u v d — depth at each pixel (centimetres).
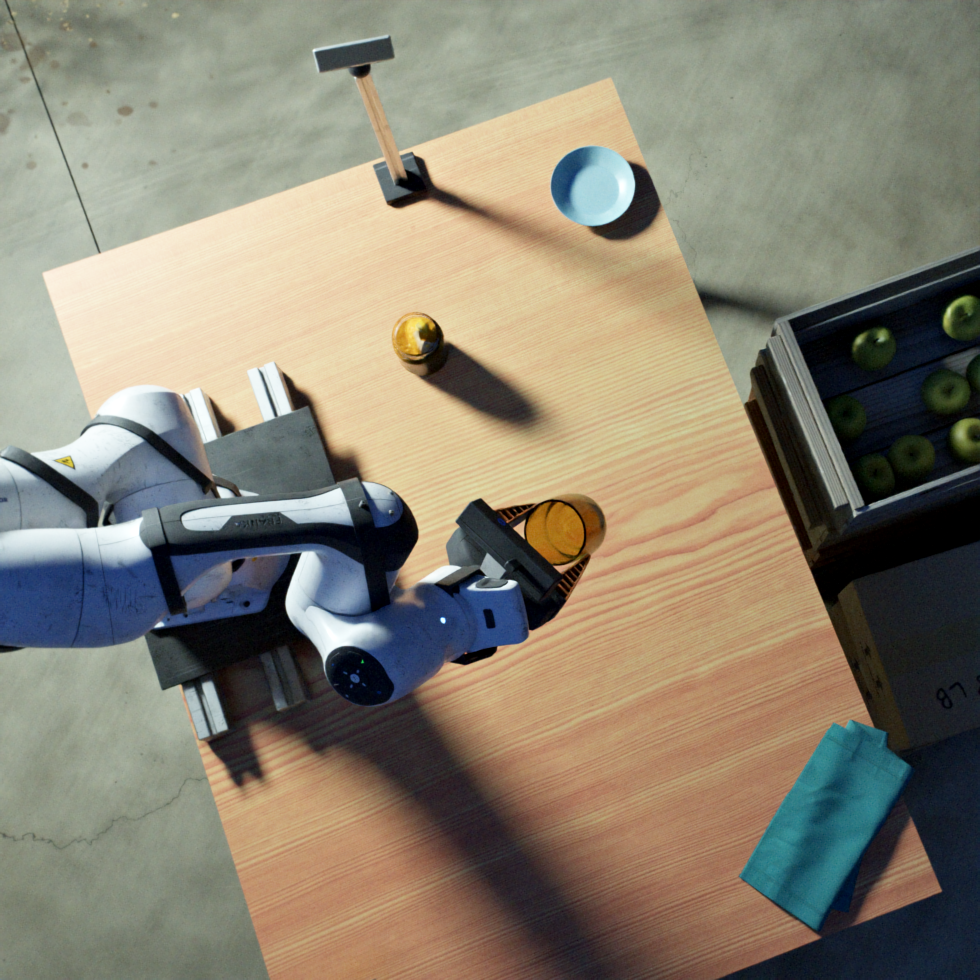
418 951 205.1
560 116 226.8
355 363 220.0
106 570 145.2
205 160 307.0
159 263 222.8
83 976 278.6
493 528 165.3
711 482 216.5
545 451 217.5
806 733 210.0
